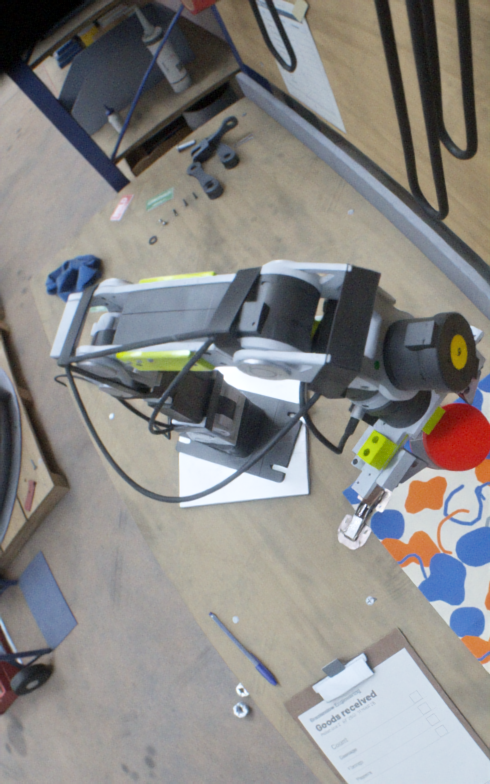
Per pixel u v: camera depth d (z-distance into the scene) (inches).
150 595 69.73
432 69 14.64
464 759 31.47
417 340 15.27
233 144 37.85
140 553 70.48
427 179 27.21
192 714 67.56
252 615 33.27
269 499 34.04
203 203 37.17
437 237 32.18
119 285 15.84
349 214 36.16
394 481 22.37
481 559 32.97
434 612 32.78
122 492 34.68
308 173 36.87
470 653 32.40
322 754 31.91
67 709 68.38
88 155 32.69
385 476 21.99
